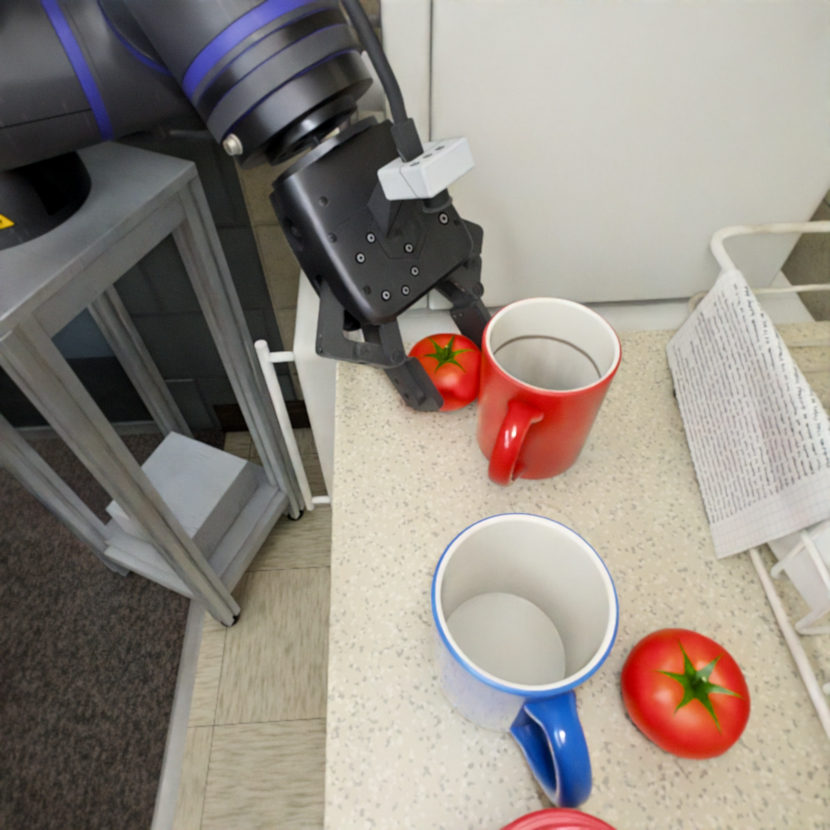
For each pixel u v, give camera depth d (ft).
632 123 1.382
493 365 1.092
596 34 1.227
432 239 1.203
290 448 2.402
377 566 1.184
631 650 1.000
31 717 3.703
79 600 4.156
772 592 1.063
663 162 1.465
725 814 0.929
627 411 1.417
